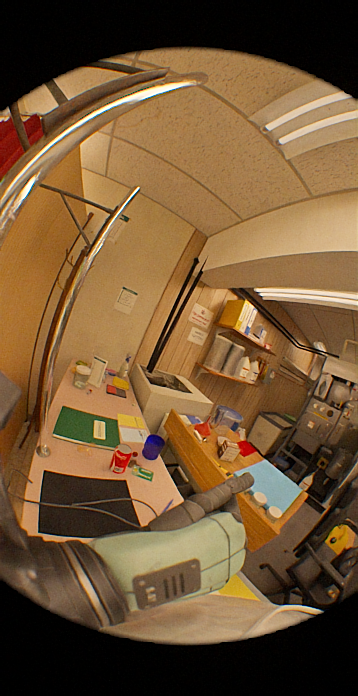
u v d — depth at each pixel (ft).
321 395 6.366
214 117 0.962
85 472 1.292
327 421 5.517
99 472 1.398
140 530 0.201
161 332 4.722
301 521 3.120
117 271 4.081
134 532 0.182
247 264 3.110
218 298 5.797
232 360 5.883
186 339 5.615
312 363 10.659
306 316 7.044
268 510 1.165
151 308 4.810
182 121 1.142
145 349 5.040
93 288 3.904
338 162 0.794
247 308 5.152
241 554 0.169
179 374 5.833
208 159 1.963
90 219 3.277
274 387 9.301
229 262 3.484
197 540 0.178
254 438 8.330
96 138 1.480
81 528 0.660
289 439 6.736
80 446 1.478
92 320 4.107
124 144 1.768
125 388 3.866
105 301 4.150
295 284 2.850
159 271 4.620
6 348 1.848
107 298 4.155
